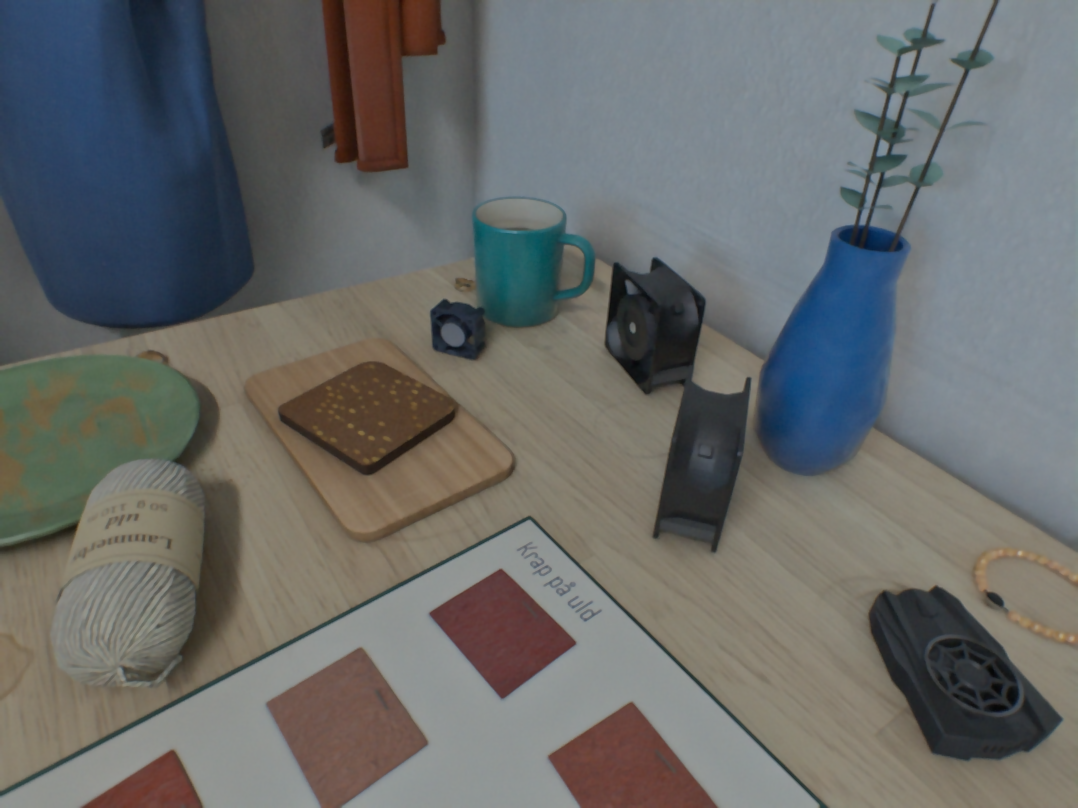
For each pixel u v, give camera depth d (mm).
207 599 372
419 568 395
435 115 872
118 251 642
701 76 575
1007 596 396
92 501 365
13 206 622
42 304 738
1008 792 307
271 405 496
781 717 331
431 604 364
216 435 482
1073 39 364
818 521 438
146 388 503
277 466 459
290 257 862
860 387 416
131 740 300
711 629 370
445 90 863
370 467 438
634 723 314
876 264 383
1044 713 319
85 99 537
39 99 542
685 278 664
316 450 458
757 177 559
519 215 632
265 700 317
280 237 842
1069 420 422
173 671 337
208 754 297
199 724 307
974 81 409
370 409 482
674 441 373
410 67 825
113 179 581
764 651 360
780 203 548
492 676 330
